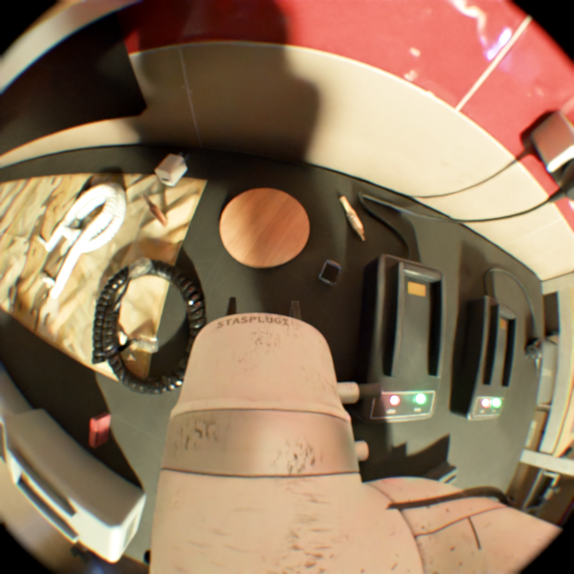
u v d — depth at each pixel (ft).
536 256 0.920
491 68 0.225
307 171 0.909
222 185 0.849
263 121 0.753
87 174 0.793
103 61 0.293
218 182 0.850
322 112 0.663
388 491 0.170
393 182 0.930
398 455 0.698
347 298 0.808
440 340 0.633
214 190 0.840
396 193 0.997
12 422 0.295
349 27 0.309
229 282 0.772
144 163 0.838
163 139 0.877
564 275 0.862
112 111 0.483
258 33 0.370
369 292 0.741
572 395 0.613
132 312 0.704
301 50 0.423
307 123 0.730
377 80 0.470
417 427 0.731
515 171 0.523
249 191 0.822
